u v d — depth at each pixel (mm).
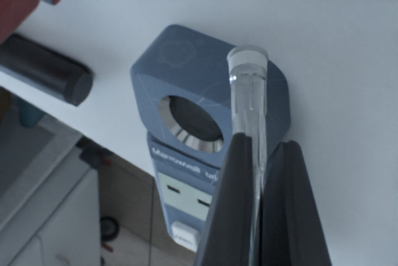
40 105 509
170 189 435
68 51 455
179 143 403
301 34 356
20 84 505
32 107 2134
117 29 420
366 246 430
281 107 383
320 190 419
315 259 150
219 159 395
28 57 455
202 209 431
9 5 390
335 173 404
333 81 364
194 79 373
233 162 159
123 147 491
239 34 376
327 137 390
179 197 435
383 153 377
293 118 394
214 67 376
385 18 326
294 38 359
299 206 156
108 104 469
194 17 384
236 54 186
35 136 2401
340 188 410
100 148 2433
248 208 155
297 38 358
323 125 386
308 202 157
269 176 172
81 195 2348
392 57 338
